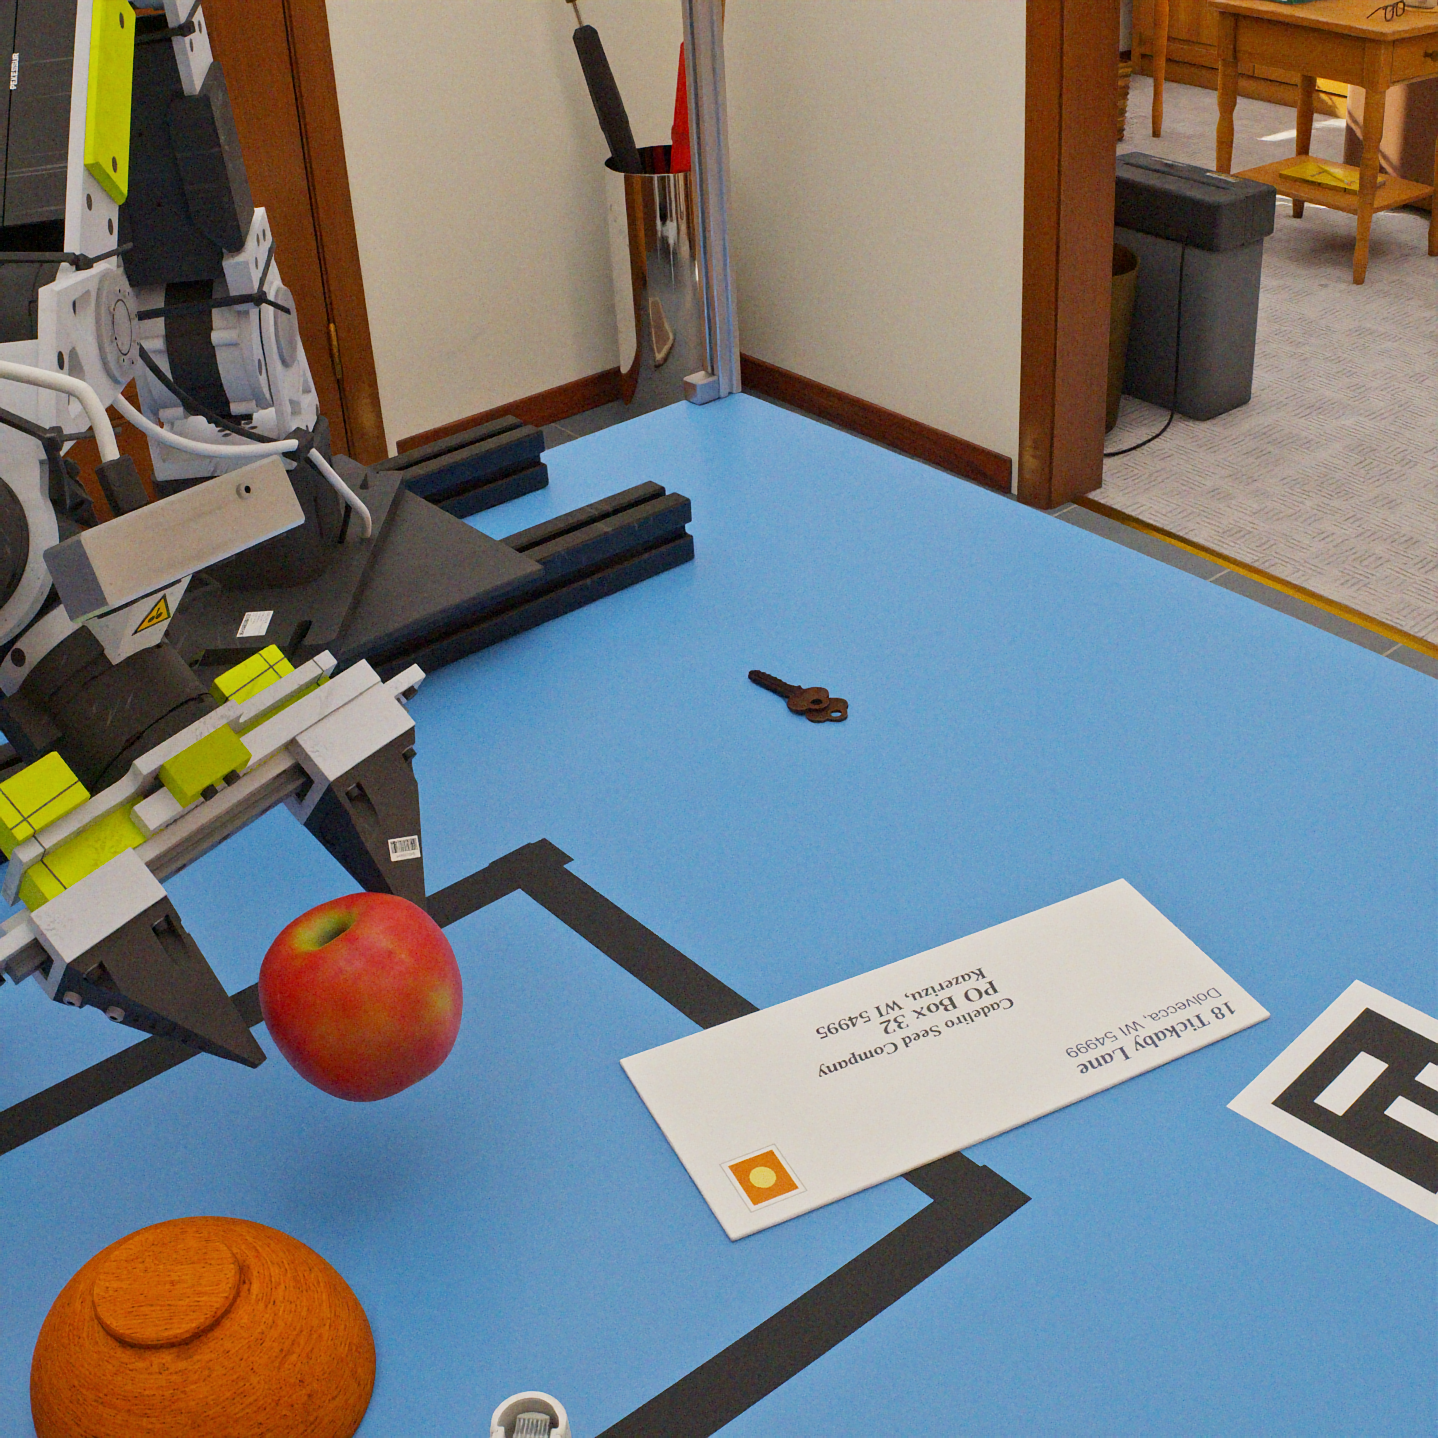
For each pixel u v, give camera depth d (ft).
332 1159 2.139
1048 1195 2.043
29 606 1.807
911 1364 1.846
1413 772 2.741
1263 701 2.940
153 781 1.901
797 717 2.961
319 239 8.797
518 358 9.915
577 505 3.702
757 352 10.379
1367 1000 2.295
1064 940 2.427
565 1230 2.031
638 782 2.819
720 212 3.958
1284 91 16.500
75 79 1.990
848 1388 1.823
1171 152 15.009
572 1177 2.104
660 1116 2.175
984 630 3.182
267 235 2.795
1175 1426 1.752
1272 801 2.695
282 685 2.024
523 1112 2.201
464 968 2.446
